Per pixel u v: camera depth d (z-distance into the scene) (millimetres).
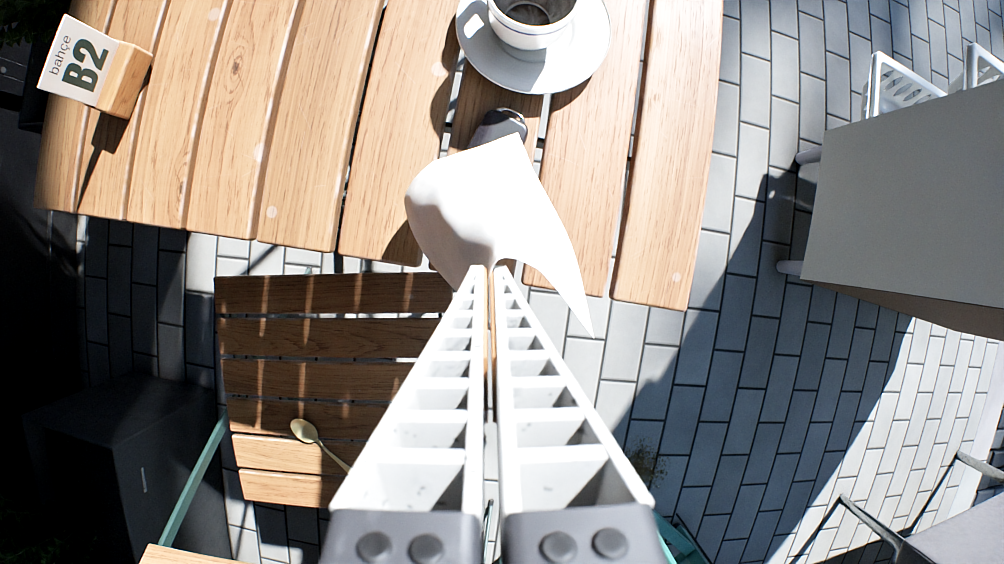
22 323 819
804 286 1058
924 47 989
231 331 573
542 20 280
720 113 1003
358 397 588
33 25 484
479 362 88
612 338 1055
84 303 1003
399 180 303
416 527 52
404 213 305
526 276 313
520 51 290
